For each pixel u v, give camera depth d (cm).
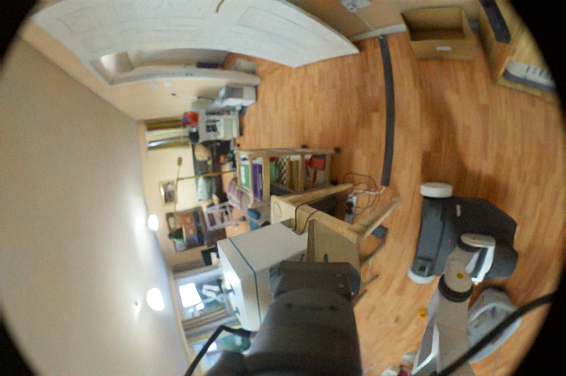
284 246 53.5
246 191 116.2
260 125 221.7
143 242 273.5
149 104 221.4
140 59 203.6
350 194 122.6
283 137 183.8
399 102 75.3
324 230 30.5
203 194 412.7
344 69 100.8
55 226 40.9
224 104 234.2
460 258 32.1
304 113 149.0
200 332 259.5
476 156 40.0
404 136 78.9
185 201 463.0
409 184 81.8
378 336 100.0
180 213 434.7
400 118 78.0
